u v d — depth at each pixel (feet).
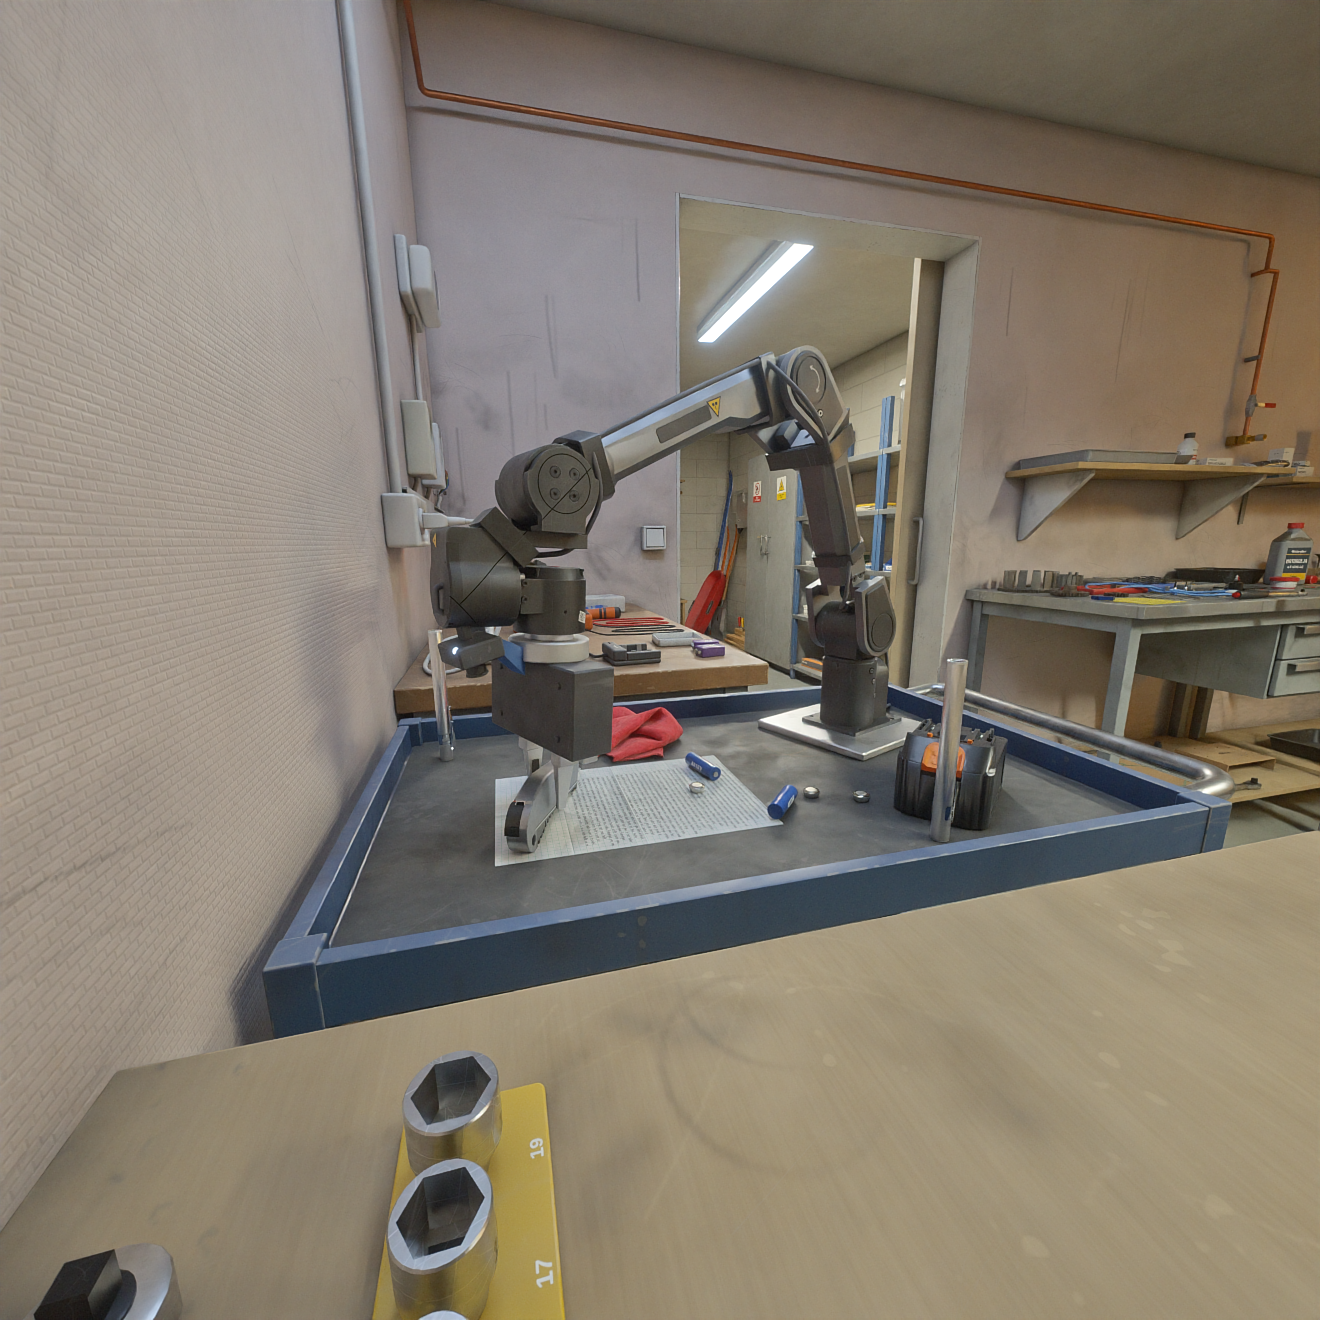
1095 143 6.286
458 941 1.025
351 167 2.408
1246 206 6.953
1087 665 7.804
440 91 4.589
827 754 2.122
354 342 2.239
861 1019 0.753
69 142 0.723
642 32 4.973
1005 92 5.696
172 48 0.995
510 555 1.392
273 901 1.163
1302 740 8.042
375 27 3.345
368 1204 0.549
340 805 1.652
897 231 5.972
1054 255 6.434
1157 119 6.092
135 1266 0.462
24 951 0.577
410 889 1.323
